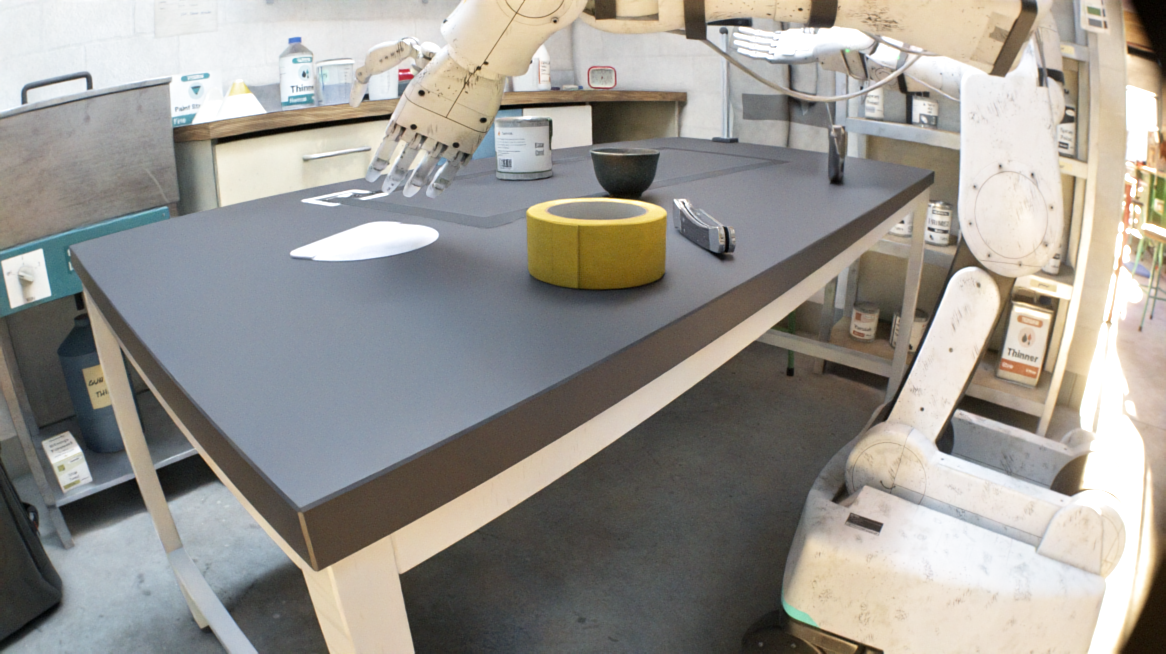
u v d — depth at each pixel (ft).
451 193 2.934
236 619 3.474
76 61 4.426
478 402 0.998
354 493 0.791
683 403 6.092
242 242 2.202
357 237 2.099
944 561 2.004
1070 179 4.514
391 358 1.170
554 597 3.747
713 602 3.564
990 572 1.859
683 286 1.510
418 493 0.875
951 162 5.621
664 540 4.201
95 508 4.439
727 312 1.480
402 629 0.960
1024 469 2.358
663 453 5.275
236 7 5.444
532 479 1.115
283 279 1.703
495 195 2.826
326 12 6.183
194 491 4.813
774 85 1.497
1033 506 1.934
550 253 1.526
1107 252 4.323
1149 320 7.048
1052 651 1.608
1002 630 1.748
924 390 2.426
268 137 4.213
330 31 6.289
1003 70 1.114
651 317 1.320
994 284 2.061
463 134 1.711
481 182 3.230
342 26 6.373
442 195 2.891
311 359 1.175
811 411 5.730
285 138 4.312
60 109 3.290
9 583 2.841
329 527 0.772
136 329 1.367
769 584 3.639
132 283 1.770
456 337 1.256
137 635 3.191
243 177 4.153
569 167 3.711
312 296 1.544
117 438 4.524
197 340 1.286
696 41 7.572
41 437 4.664
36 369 4.786
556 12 1.320
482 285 1.570
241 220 2.640
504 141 3.196
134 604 3.458
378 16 6.653
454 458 0.912
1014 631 1.718
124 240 2.473
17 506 3.087
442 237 2.080
